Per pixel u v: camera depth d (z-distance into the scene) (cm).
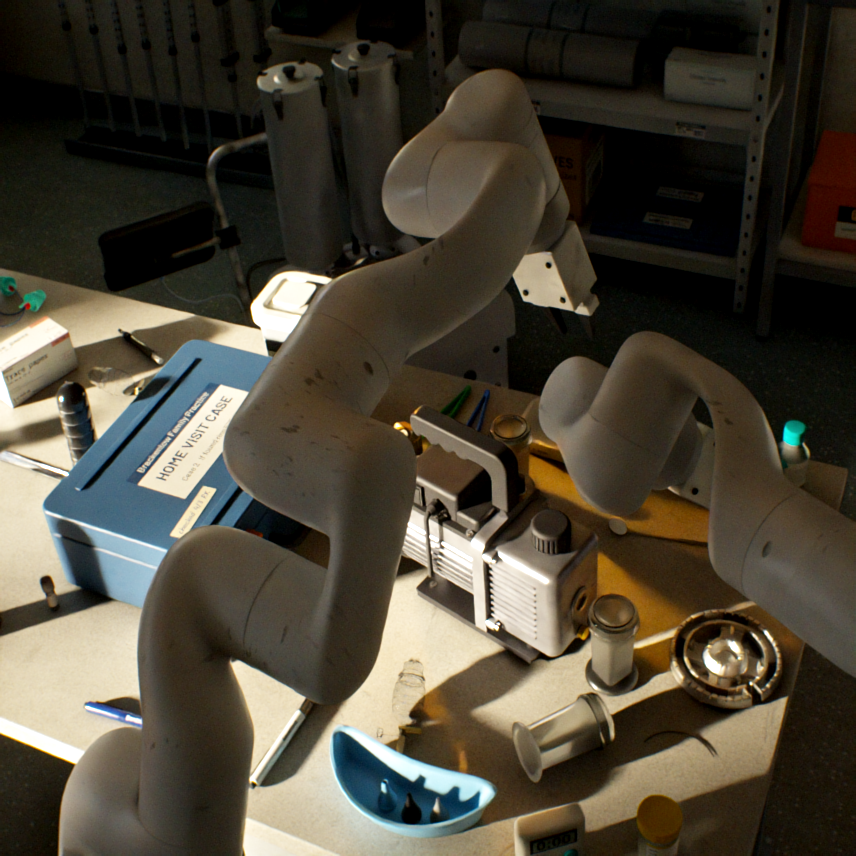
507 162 95.3
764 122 297.3
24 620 156.4
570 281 113.0
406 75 381.2
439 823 126.6
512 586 141.1
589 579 142.5
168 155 415.0
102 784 96.0
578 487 101.4
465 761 136.2
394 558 88.5
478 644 148.3
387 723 140.7
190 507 150.9
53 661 151.1
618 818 129.7
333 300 92.3
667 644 146.2
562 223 109.4
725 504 89.6
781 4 320.6
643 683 142.3
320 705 143.3
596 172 345.8
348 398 89.7
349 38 350.3
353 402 90.2
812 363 313.0
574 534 140.9
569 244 111.8
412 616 152.3
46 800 233.3
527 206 96.4
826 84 327.4
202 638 90.7
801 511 86.7
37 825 229.4
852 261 301.9
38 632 154.7
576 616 142.6
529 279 115.2
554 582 136.3
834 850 214.3
